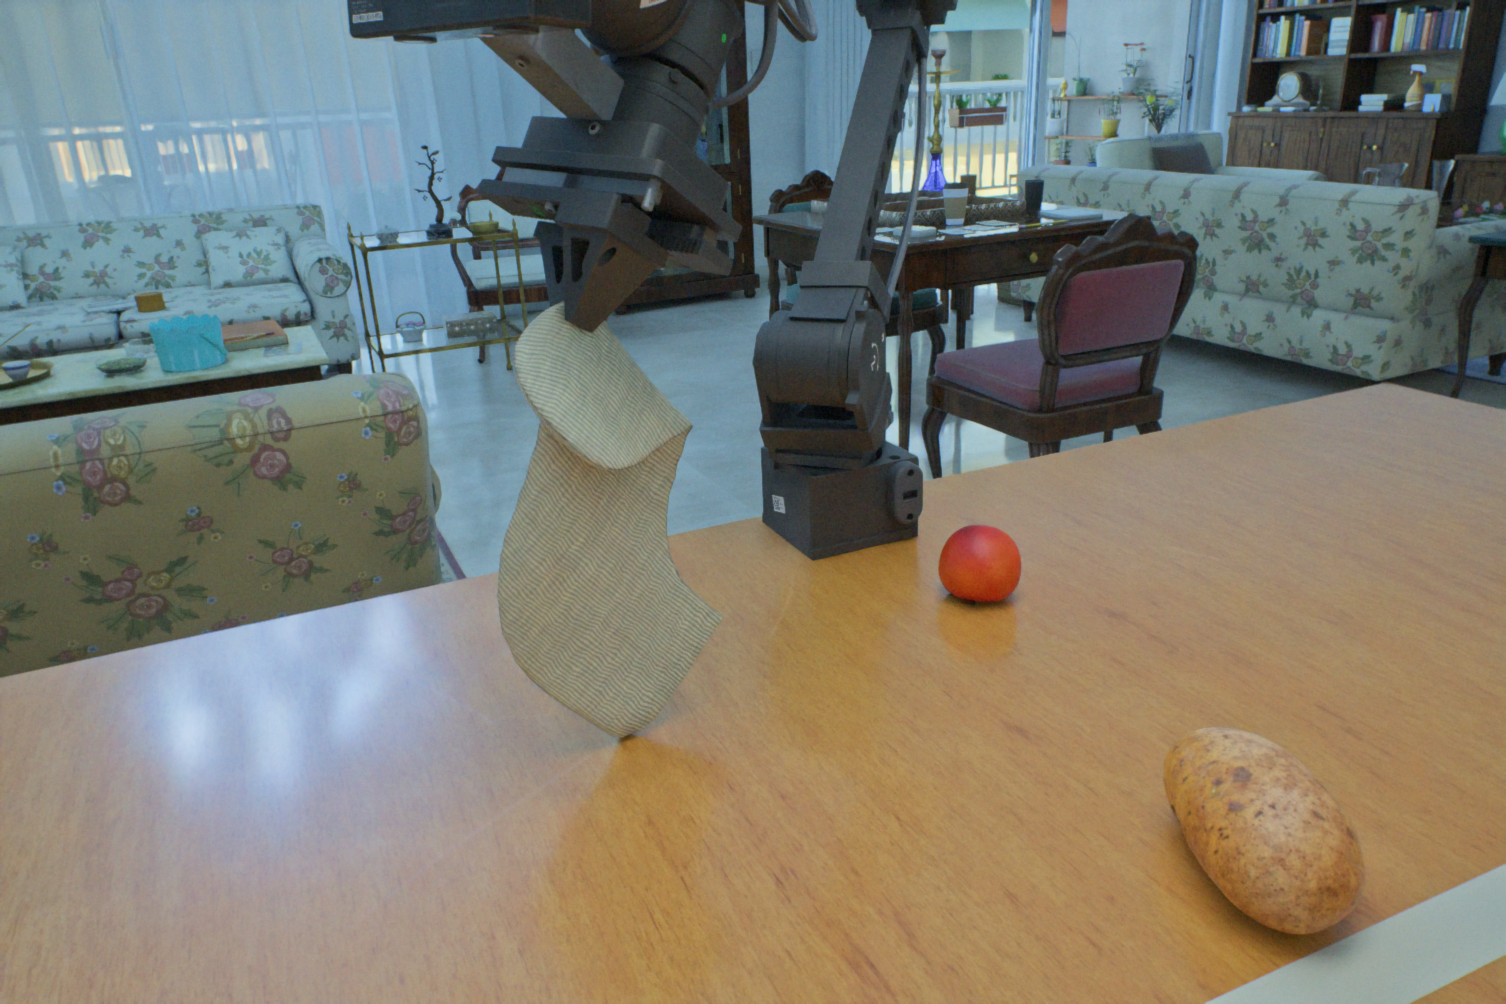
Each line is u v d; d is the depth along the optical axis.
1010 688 0.629
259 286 4.427
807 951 0.445
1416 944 0.435
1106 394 2.478
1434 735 0.568
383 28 0.438
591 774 0.567
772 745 0.584
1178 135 5.703
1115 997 0.417
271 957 0.454
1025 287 4.937
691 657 0.603
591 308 0.495
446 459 3.488
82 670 0.695
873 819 0.523
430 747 0.596
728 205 6.124
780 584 0.772
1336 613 0.697
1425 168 6.123
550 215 0.503
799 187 3.692
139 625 1.625
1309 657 0.647
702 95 0.498
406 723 0.620
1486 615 0.687
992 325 5.008
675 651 0.595
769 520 0.868
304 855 0.515
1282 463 0.961
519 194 0.490
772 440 0.802
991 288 5.870
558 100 0.476
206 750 0.603
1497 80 6.089
